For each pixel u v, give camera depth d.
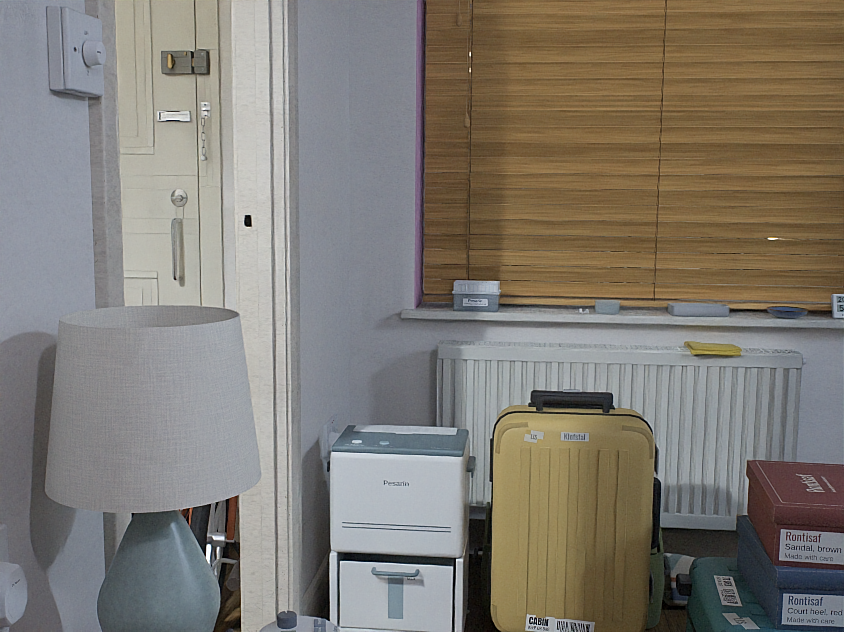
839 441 2.748
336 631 1.035
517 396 2.720
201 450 0.930
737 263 2.794
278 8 2.015
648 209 2.792
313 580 2.428
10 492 0.992
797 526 1.811
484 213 2.855
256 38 2.018
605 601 2.158
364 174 2.797
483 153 2.836
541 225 2.835
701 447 2.682
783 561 1.823
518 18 2.764
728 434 2.670
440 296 2.886
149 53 2.814
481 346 2.715
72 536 1.131
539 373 2.705
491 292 2.762
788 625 1.826
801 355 2.622
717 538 2.807
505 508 2.153
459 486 2.201
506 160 2.816
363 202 2.808
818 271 2.755
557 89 2.787
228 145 2.830
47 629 1.076
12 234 0.984
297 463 2.172
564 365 2.694
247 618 2.202
